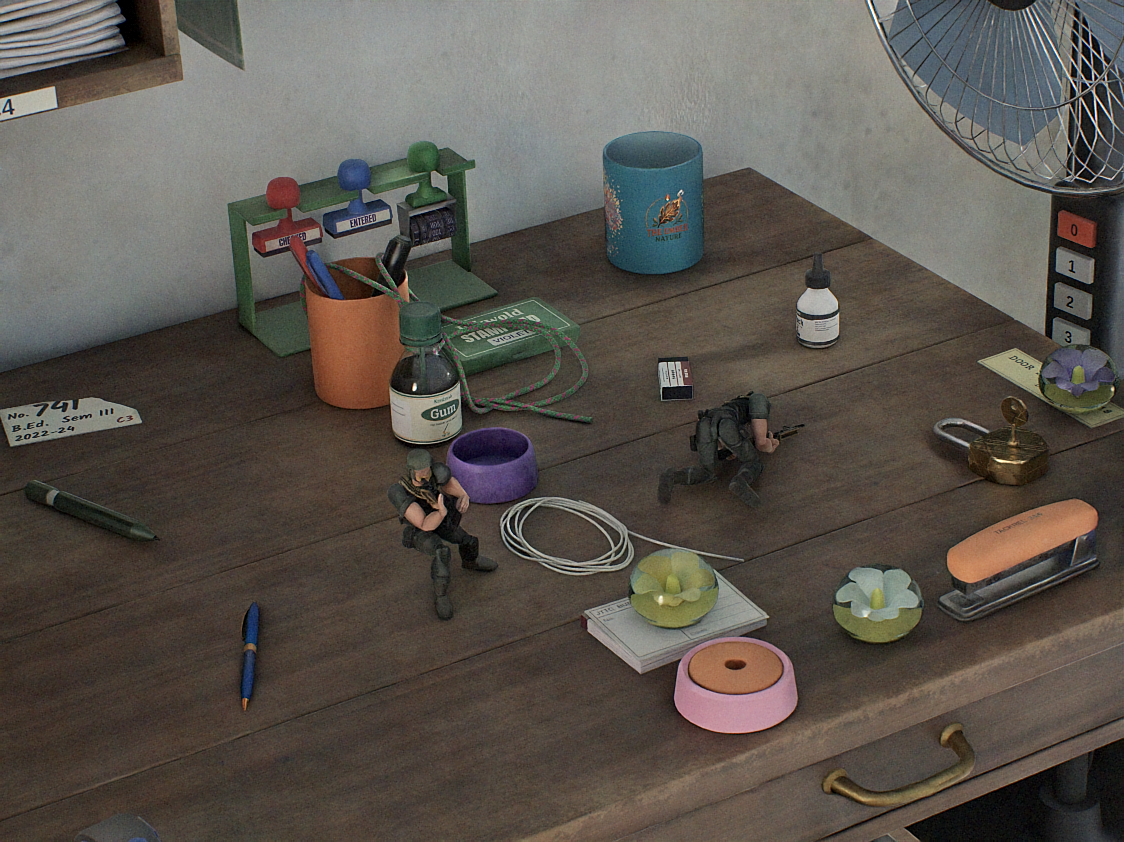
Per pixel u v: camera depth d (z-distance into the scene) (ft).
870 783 6.378
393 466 7.073
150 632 6.421
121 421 7.339
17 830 5.766
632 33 8.348
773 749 5.946
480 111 8.179
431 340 7.041
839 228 8.251
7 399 7.481
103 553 6.745
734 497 6.868
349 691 6.174
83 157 7.579
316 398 7.418
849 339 7.606
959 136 8.234
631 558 6.620
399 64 7.974
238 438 7.237
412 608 6.470
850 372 7.436
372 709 6.108
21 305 7.659
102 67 6.326
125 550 6.754
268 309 7.911
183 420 7.336
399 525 6.809
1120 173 8.269
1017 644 6.239
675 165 7.875
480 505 6.881
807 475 6.951
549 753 5.935
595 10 8.247
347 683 6.203
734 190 8.527
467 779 5.863
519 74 8.198
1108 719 6.725
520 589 6.526
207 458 7.148
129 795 5.859
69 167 7.569
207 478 7.055
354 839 5.694
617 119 8.444
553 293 7.933
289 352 7.644
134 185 7.692
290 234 7.655
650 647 6.220
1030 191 9.444
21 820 5.796
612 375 7.471
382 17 7.885
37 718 6.128
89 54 6.383
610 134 8.452
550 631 6.360
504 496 6.878
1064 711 6.630
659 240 7.958
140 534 6.759
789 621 6.359
